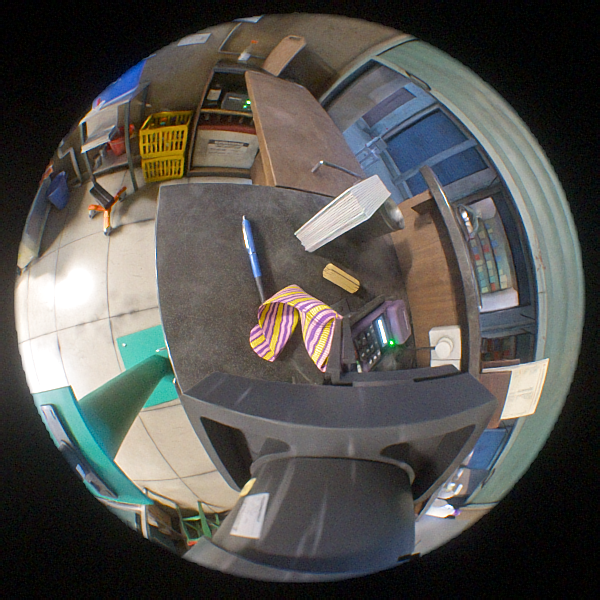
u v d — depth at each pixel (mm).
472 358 215
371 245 377
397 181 3050
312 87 611
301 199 288
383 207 255
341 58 313
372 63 254
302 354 240
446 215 225
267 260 235
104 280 625
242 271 215
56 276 329
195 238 187
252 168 1102
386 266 398
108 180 580
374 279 359
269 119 290
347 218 193
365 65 284
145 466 470
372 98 539
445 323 352
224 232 208
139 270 777
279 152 283
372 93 495
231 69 264
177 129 525
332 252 303
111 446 97
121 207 691
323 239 238
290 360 229
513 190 151
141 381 391
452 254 312
